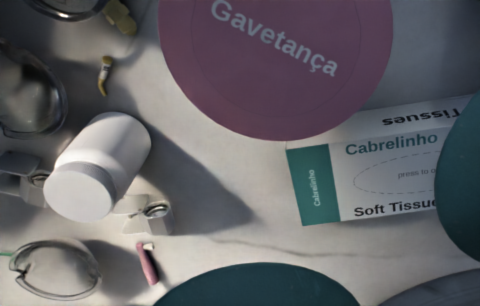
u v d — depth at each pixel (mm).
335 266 498
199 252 481
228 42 203
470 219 52
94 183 314
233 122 226
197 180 428
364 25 201
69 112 386
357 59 209
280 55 207
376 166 363
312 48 206
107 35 350
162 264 490
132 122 377
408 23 349
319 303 55
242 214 453
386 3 195
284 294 54
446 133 347
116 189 331
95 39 351
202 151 410
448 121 349
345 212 390
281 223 461
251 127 228
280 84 215
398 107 384
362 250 485
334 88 217
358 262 495
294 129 229
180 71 211
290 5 195
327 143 351
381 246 482
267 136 231
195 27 199
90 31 348
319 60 209
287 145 358
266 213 453
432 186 376
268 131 230
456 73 373
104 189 317
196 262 490
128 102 382
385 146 353
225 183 431
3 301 516
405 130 348
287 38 203
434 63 368
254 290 53
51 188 315
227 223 459
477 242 54
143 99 380
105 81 371
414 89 381
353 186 374
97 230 461
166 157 413
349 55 208
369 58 209
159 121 392
